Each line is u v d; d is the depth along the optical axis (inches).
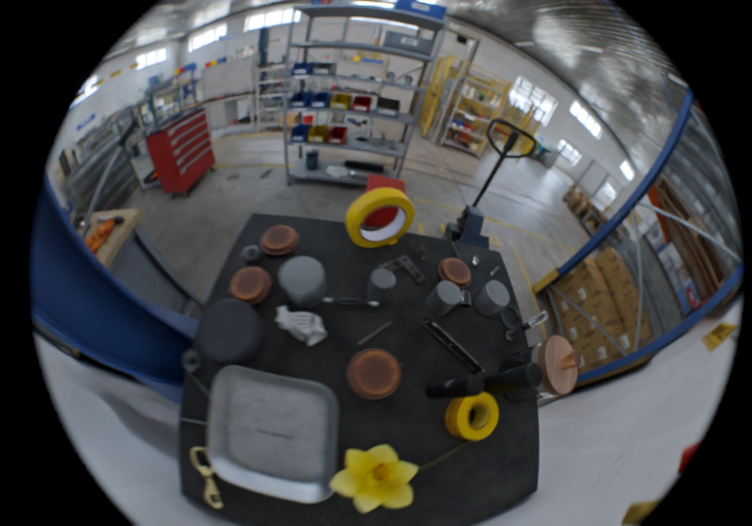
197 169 62.27
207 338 7.29
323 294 11.65
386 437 8.04
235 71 64.88
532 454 7.74
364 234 13.62
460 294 11.70
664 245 36.45
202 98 76.17
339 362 9.83
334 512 4.99
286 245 12.29
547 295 71.88
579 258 51.92
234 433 5.91
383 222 63.83
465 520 5.04
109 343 3.16
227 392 6.79
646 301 37.64
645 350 21.30
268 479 4.97
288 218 14.63
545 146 283.91
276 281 11.55
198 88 66.36
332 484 5.02
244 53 56.80
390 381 9.11
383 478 5.74
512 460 7.57
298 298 10.09
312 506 4.97
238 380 7.35
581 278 54.41
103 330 2.88
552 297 64.44
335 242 14.21
